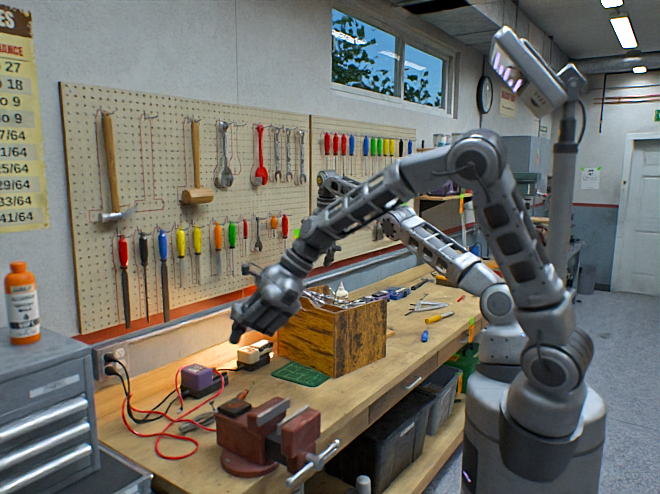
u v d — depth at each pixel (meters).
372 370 2.001
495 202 0.991
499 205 1.003
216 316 2.026
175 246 1.791
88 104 1.478
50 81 1.407
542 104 1.152
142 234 1.645
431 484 2.687
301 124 2.314
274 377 1.931
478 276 1.502
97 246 1.546
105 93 1.517
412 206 3.392
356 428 1.813
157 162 1.694
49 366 1.125
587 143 6.631
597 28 4.305
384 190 1.090
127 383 1.687
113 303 1.611
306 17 2.304
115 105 1.548
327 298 2.184
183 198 1.768
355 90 2.789
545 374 1.050
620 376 4.060
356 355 1.989
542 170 5.341
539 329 1.046
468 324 2.631
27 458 1.077
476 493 1.302
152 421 1.601
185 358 1.887
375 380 1.909
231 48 1.947
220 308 2.040
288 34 2.213
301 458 1.253
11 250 1.367
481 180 0.973
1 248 1.346
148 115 1.647
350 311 1.929
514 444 1.167
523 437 1.136
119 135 1.569
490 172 0.966
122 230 1.611
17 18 1.320
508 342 1.394
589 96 6.544
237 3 1.949
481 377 1.401
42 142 1.404
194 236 1.824
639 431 3.228
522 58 1.076
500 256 1.028
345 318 1.913
